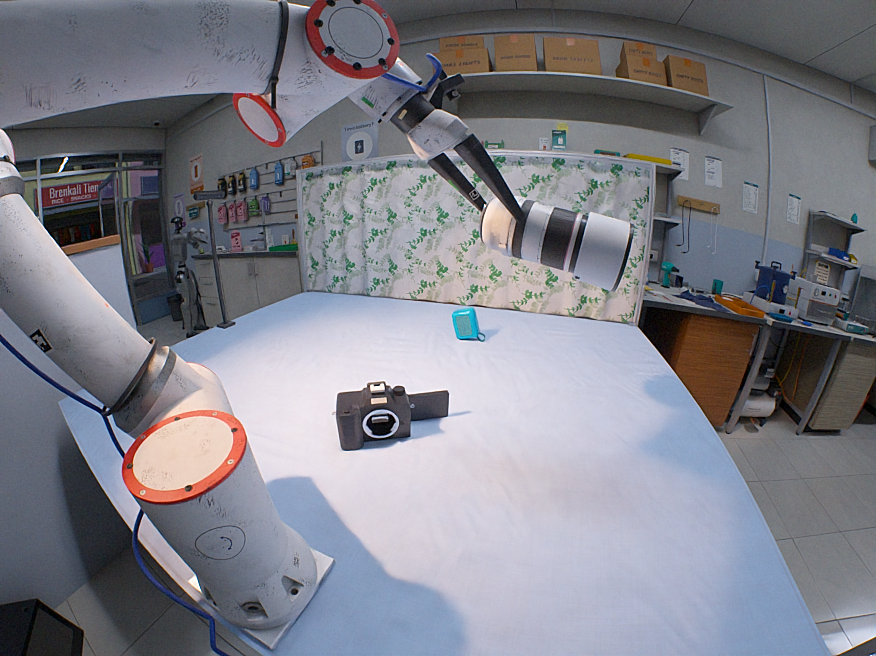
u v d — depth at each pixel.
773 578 0.142
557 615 0.224
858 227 0.688
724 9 0.650
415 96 0.306
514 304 1.294
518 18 1.449
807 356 1.078
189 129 2.804
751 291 1.358
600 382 0.702
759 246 1.313
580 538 0.320
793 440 0.976
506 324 1.118
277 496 0.401
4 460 0.334
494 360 0.843
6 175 0.100
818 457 0.762
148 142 2.782
